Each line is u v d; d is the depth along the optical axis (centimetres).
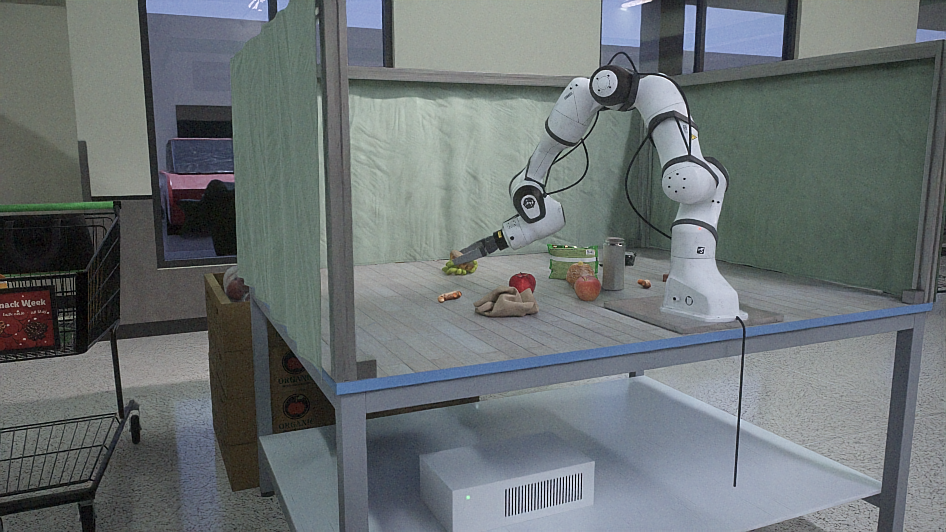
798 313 188.9
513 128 285.4
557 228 207.8
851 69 222.1
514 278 201.0
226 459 275.8
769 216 255.2
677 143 178.4
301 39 133.3
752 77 254.0
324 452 241.6
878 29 730.7
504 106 283.1
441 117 273.3
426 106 270.2
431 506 201.4
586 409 280.9
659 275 245.6
